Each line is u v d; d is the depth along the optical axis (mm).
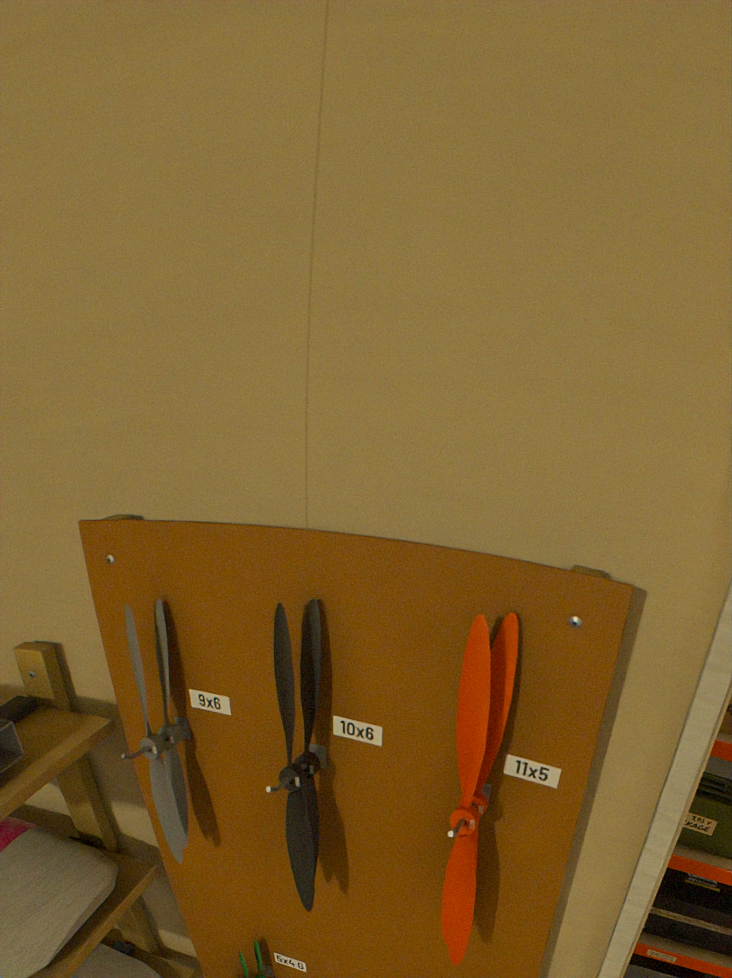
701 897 1889
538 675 377
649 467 299
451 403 292
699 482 299
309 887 493
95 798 570
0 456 334
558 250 222
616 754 440
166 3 127
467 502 334
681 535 323
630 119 167
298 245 230
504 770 433
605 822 484
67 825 642
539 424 293
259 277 244
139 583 375
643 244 213
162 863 648
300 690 410
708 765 1900
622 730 425
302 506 350
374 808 484
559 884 497
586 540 338
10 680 500
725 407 266
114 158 186
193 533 343
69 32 131
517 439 302
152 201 208
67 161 184
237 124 178
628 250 217
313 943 629
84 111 164
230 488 346
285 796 495
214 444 324
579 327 251
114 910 556
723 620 343
